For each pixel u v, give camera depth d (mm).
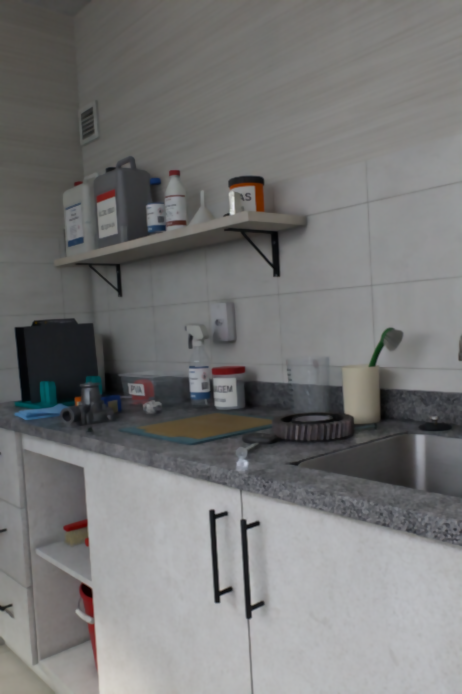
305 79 1624
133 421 1664
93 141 2483
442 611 804
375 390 1422
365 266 1524
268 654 1071
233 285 1903
